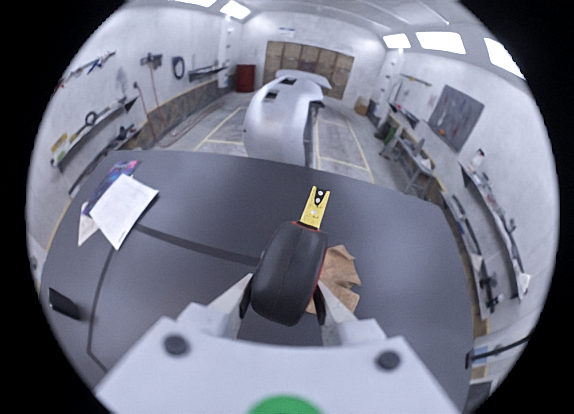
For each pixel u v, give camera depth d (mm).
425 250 415
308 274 66
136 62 775
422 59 1498
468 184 1145
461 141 1187
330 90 4108
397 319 282
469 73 669
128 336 155
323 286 85
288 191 464
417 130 2102
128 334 158
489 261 740
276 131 928
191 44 1500
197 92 2454
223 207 396
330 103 4232
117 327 153
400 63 2162
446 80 1155
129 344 145
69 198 527
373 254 382
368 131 3260
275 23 2491
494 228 744
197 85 2342
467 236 1023
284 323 69
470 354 165
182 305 241
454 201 1245
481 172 934
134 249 274
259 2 1529
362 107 3875
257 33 2746
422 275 359
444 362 187
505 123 436
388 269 361
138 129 1240
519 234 405
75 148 484
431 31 739
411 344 240
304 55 3313
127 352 131
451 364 175
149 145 1743
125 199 344
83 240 216
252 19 2340
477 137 917
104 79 473
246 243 350
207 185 431
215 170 473
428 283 345
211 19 1431
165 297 239
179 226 340
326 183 512
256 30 2661
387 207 499
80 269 168
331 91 4129
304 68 3646
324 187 499
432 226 491
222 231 356
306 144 2289
